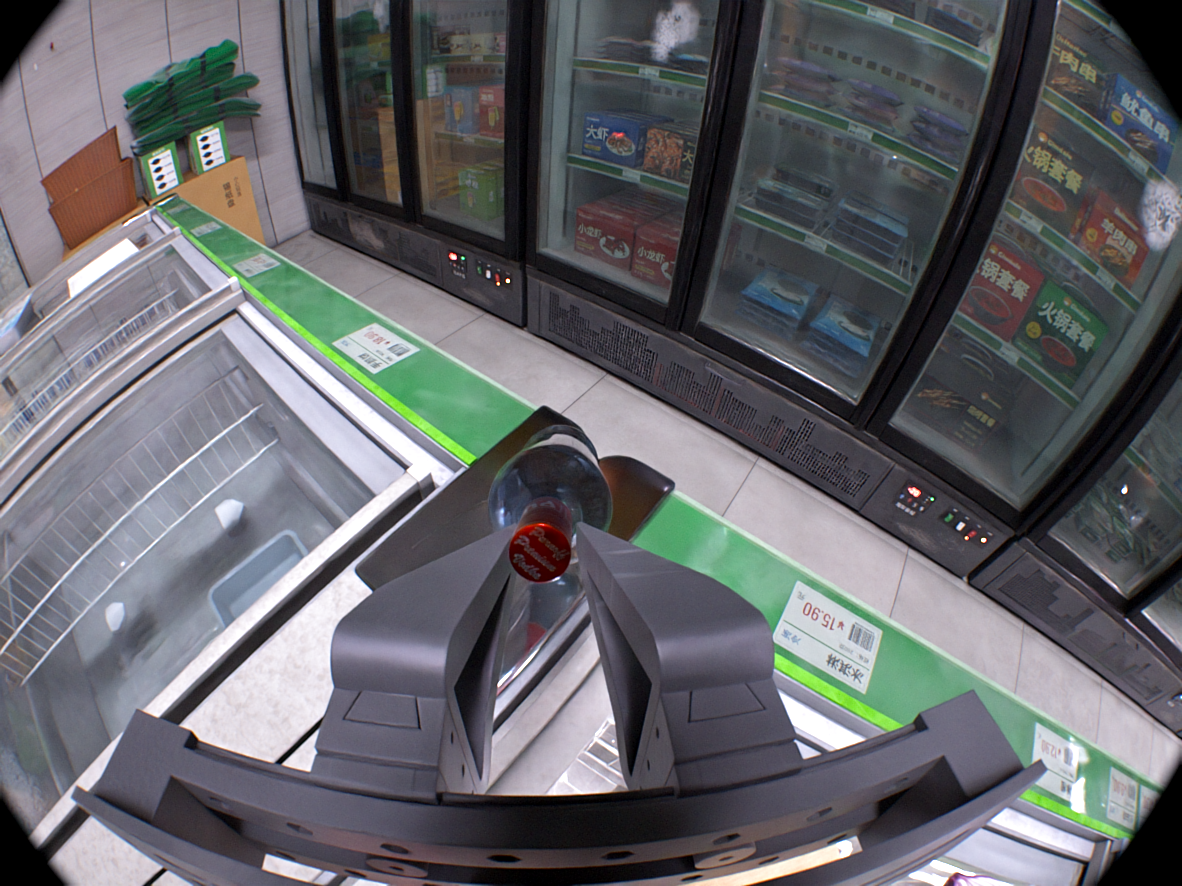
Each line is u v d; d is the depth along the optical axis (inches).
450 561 4.04
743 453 59.20
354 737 2.18
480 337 71.51
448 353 68.60
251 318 19.82
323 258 89.16
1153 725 23.88
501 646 4.41
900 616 44.11
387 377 16.34
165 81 42.32
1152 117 10.19
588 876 2.21
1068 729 30.03
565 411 62.05
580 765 17.45
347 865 2.05
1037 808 6.11
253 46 59.09
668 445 59.29
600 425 60.80
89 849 3.78
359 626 2.65
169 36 41.95
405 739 2.23
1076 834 5.10
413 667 2.52
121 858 4.16
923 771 1.97
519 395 63.50
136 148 46.76
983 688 9.56
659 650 2.65
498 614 4.49
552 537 4.29
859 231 40.15
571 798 2.11
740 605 3.00
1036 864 5.23
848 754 2.22
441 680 2.52
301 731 8.21
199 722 7.66
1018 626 41.62
